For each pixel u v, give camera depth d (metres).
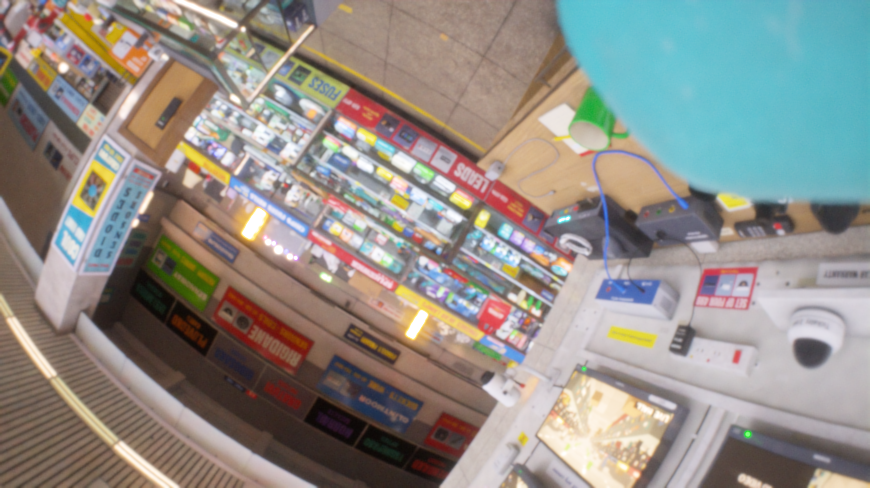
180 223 10.669
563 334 1.153
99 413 2.697
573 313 1.171
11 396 1.608
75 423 2.231
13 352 2.049
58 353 2.839
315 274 11.252
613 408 0.642
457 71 1.969
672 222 0.645
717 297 0.591
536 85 1.188
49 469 1.419
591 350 0.935
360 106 2.794
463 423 11.371
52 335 2.975
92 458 2.041
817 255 0.368
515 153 0.923
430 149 2.843
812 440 0.215
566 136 0.699
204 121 2.766
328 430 10.598
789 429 0.268
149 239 10.043
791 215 0.410
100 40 4.070
